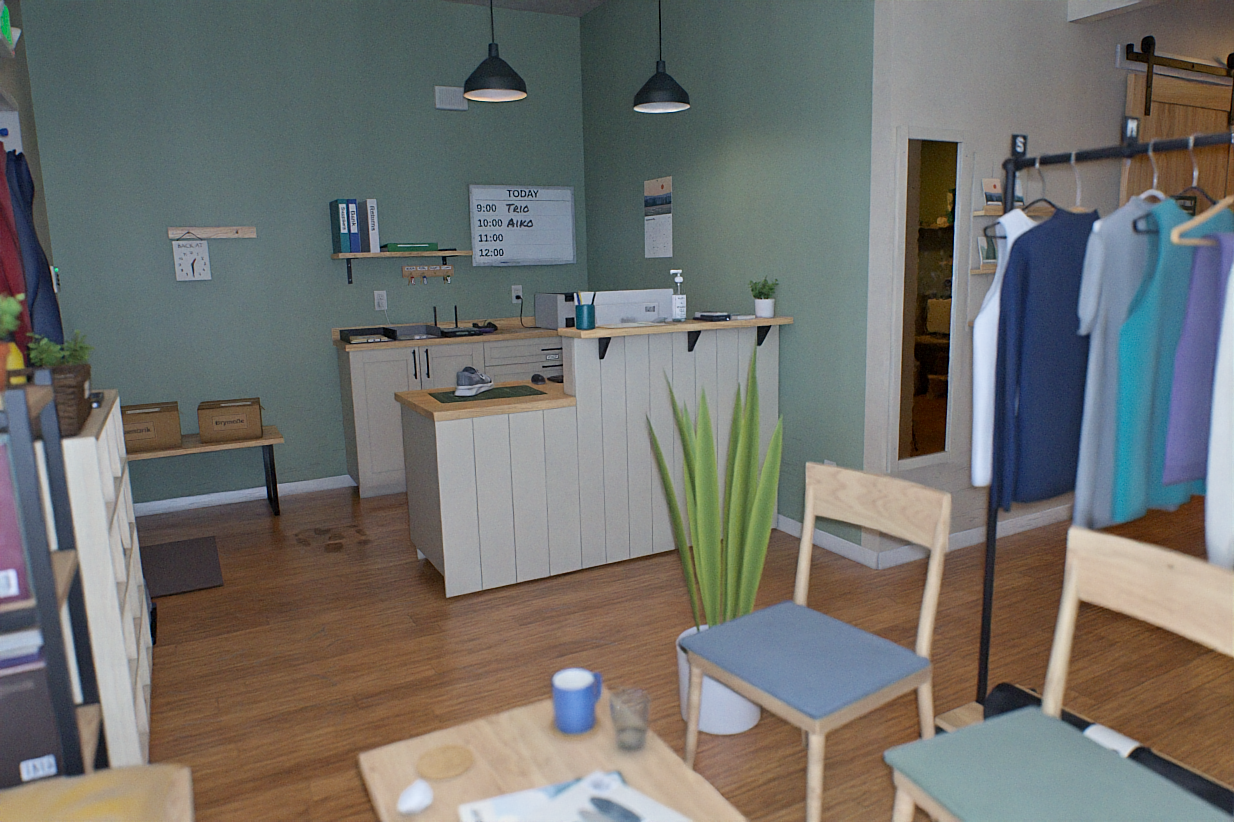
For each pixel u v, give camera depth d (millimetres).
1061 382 1935
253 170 4590
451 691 2587
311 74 4658
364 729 2382
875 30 3208
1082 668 2615
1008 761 1421
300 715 2465
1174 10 3942
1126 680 2532
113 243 4325
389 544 3988
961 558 3602
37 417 1783
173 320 4509
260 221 4644
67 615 1831
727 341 3758
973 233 3475
